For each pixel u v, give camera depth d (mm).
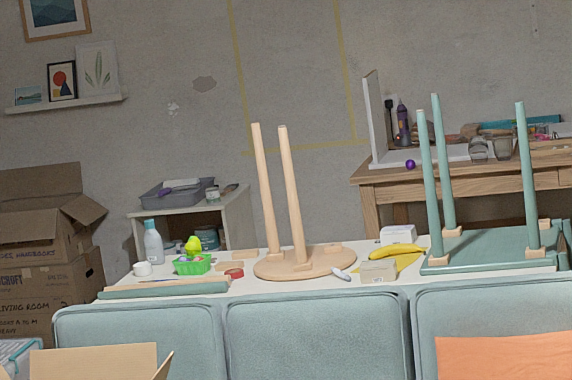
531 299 3067
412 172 4927
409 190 4997
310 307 3241
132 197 6123
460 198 5688
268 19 5733
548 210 5591
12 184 6237
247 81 5829
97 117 6074
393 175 4950
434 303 3139
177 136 5985
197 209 5566
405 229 3861
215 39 5823
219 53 5833
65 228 5889
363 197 5035
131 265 6211
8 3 6061
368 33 5625
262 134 5870
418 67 5600
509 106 5530
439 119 3730
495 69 5509
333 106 5747
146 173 6073
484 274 3428
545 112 5493
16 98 6144
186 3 5819
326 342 3216
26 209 6232
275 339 3257
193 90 5910
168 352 3357
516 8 5421
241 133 5896
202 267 3871
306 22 5689
